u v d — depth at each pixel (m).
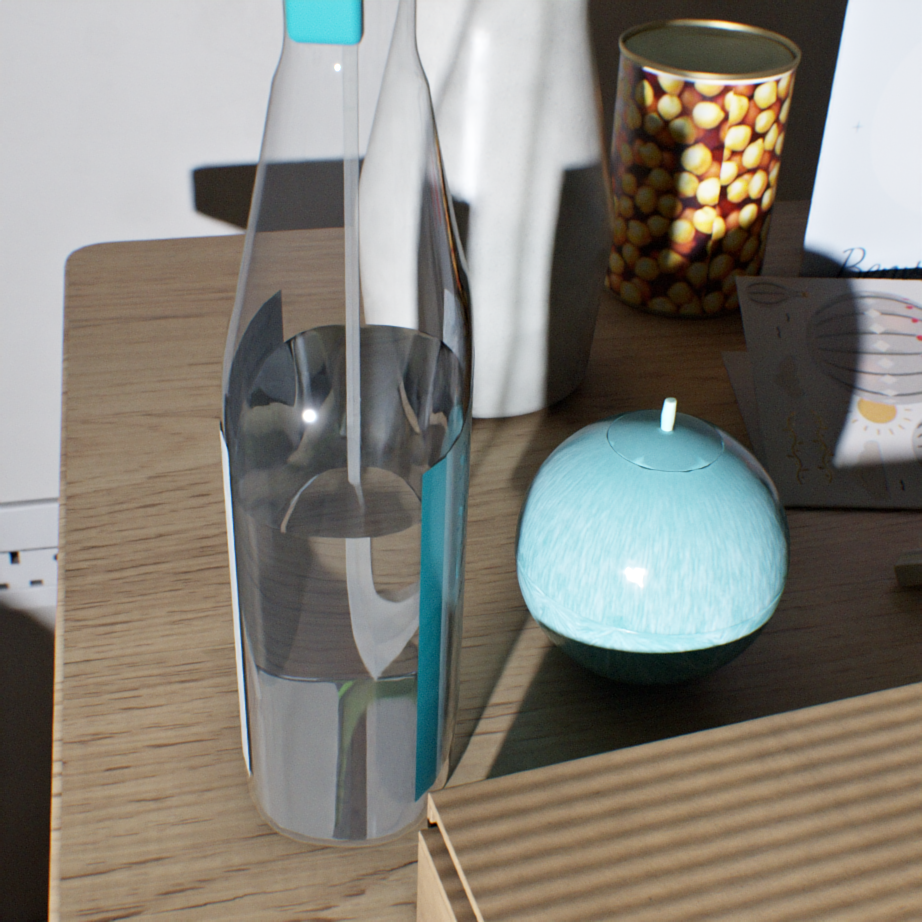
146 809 0.376
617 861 0.315
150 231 0.842
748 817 0.327
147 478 0.505
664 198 0.595
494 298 0.506
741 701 0.419
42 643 0.991
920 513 0.504
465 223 0.493
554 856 0.315
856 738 0.350
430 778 0.365
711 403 0.563
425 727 0.352
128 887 0.355
